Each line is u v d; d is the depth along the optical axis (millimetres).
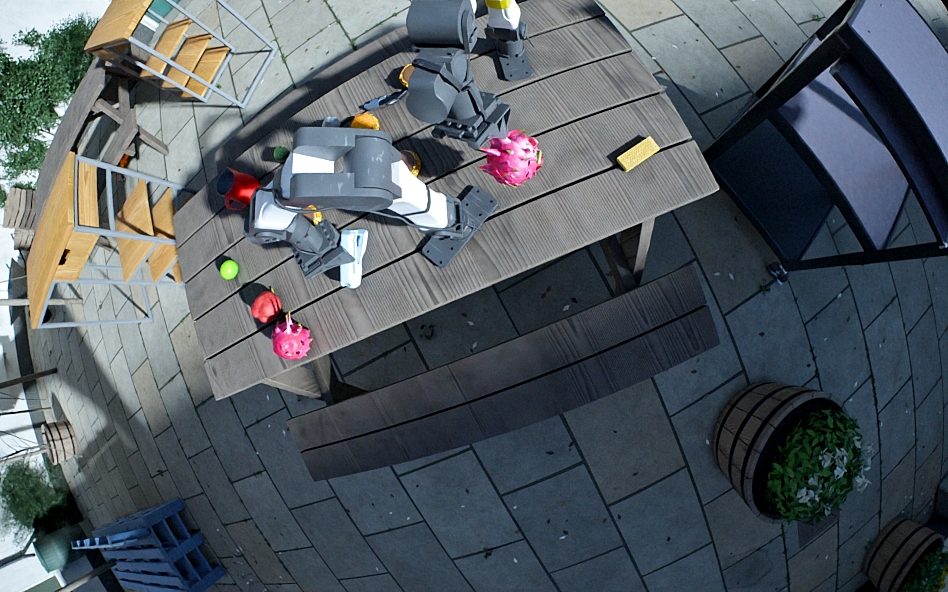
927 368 912
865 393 1069
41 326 1084
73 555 2160
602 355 973
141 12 820
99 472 2442
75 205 907
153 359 2000
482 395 1046
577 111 698
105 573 2658
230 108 1811
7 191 1914
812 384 1167
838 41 319
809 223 1009
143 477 2147
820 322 1158
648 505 1352
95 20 1454
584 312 983
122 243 1433
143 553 1660
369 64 1110
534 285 1453
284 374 1058
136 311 2047
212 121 1848
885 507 955
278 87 1724
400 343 1574
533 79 716
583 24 683
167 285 1767
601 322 973
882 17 231
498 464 1494
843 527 1051
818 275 1158
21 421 2537
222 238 903
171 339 1936
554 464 1444
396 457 1107
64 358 2557
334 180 349
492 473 1500
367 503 1634
